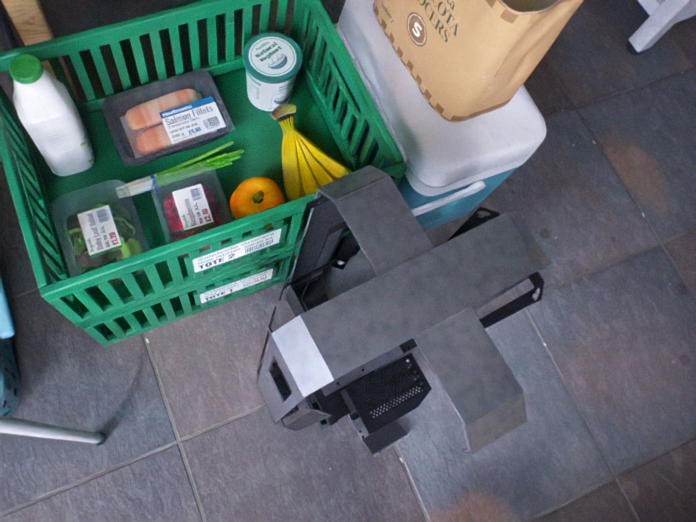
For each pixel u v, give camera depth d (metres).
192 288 0.975
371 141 0.923
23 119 0.835
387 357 1.144
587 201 1.320
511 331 1.197
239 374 1.117
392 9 0.953
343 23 1.060
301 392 0.621
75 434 0.866
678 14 1.340
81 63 0.929
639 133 1.398
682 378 1.198
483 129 0.969
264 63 0.986
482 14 0.765
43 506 1.009
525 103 0.995
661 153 1.384
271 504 1.044
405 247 0.661
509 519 1.073
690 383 1.196
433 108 0.961
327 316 0.621
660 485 1.119
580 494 1.102
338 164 1.000
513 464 1.107
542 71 1.434
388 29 0.990
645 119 1.413
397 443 1.101
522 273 0.660
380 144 0.884
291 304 1.142
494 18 0.752
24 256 1.156
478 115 0.962
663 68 1.472
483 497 1.082
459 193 1.029
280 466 1.067
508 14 0.733
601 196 1.328
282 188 1.026
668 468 1.132
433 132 0.958
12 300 1.124
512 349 1.184
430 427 1.116
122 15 1.373
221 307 1.158
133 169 1.012
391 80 0.986
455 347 0.627
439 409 1.130
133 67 1.328
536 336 1.199
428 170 0.950
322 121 1.081
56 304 0.784
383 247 0.659
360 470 1.078
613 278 1.260
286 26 1.408
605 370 1.188
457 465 1.097
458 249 0.662
